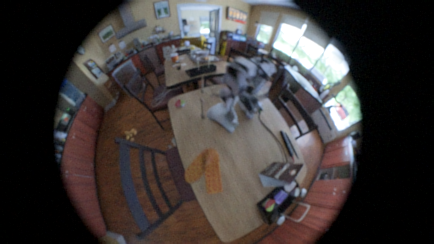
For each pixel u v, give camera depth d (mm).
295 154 274
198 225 628
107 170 782
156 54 1546
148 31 979
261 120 362
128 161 242
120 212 508
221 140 320
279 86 870
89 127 738
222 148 308
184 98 410
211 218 199
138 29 746
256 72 152
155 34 1185
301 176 232
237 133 333
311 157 907
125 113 1311
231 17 1159
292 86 599
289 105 743
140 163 301
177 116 364
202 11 1701
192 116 364
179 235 531
